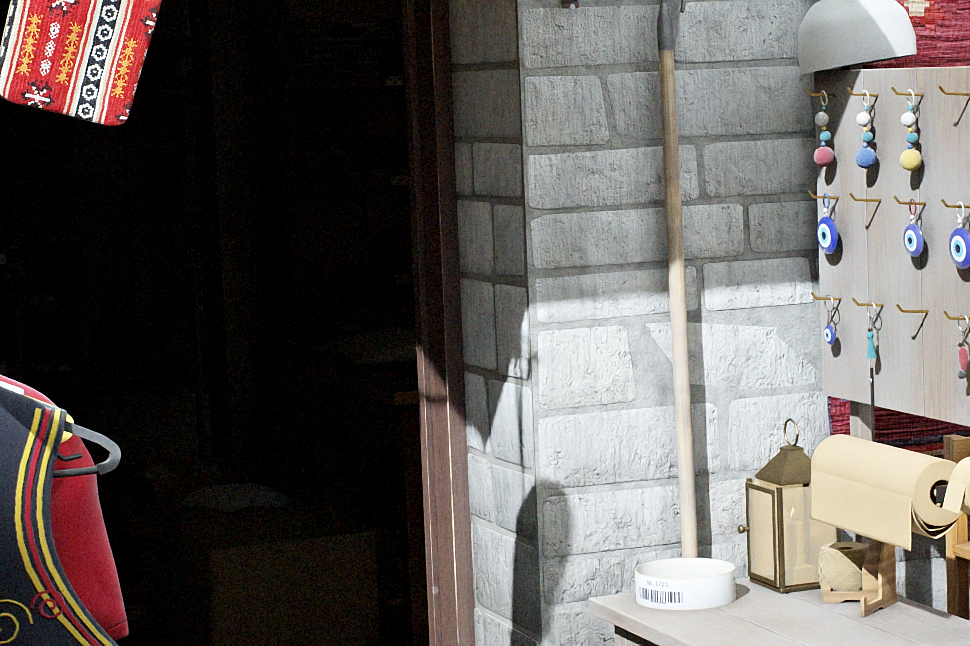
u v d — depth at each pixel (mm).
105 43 2925
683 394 3998
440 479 4291
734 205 4055
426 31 4187
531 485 3981
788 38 4067
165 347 12946
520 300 3965
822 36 3826
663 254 4015
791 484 3904
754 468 4108
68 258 12942
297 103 9212
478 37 4052
